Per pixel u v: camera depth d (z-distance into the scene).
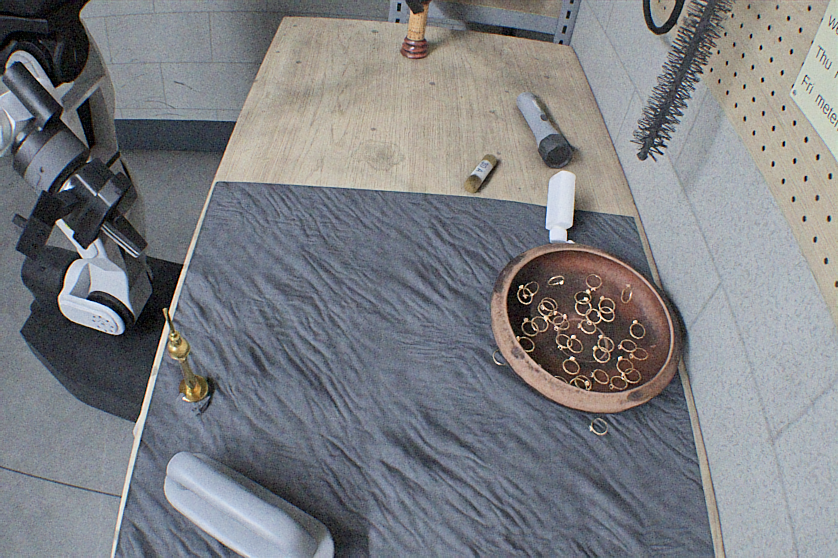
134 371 1.391
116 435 1.437
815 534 0.398
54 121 0.615
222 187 0.799
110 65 1.902
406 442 0.588
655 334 0.688
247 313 0.668
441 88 1.025
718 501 0.570
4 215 1.894
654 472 0.590
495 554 0.519
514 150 0.928
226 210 0.771
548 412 0.629
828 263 0.420
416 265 0.744
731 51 0.576
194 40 1.860
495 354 0.671
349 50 1.085
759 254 0.555
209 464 0.503
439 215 0.808
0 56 0.832
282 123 0.910
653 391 0.598
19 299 1.665
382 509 0.538
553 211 0.788
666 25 0.648
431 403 0.621
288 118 0.920
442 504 0.548
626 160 0.931
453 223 0.801
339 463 0.565
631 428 0.624
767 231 0.541
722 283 0.626
